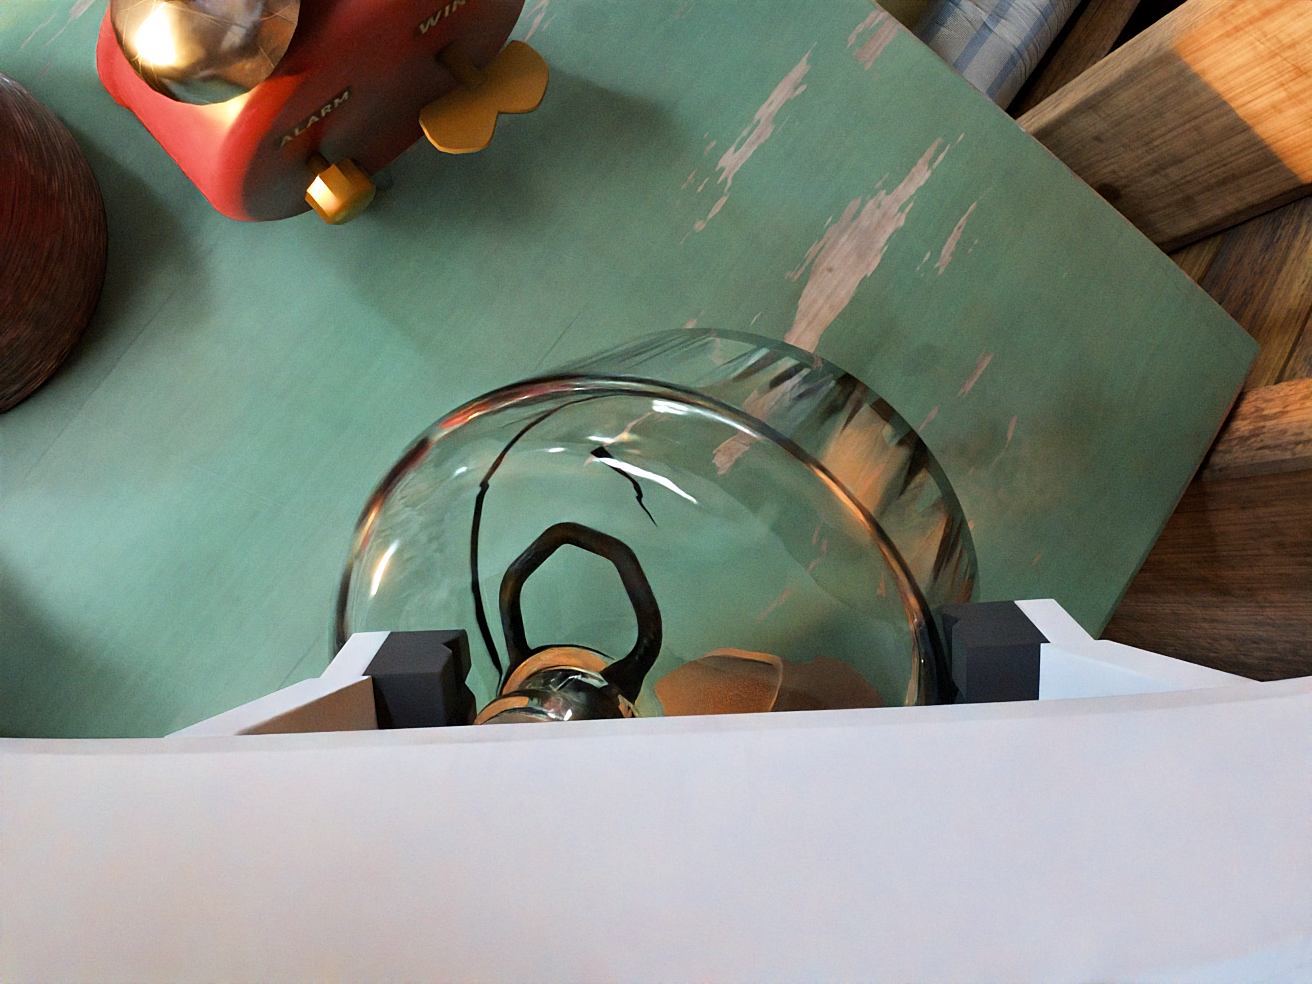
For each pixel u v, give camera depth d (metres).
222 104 0.230
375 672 0.129
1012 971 0.059
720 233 0.358
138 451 0.316
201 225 0.325
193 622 0.315
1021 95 0.884
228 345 0.323
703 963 0.062
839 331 0.363
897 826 0.074
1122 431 0.382
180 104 0.236
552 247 0.346
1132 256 0.389
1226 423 0.398
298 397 0.326
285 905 0.070
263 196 0.265
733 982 0.060
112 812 0.082
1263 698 0.086
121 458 0.315
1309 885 0.061
